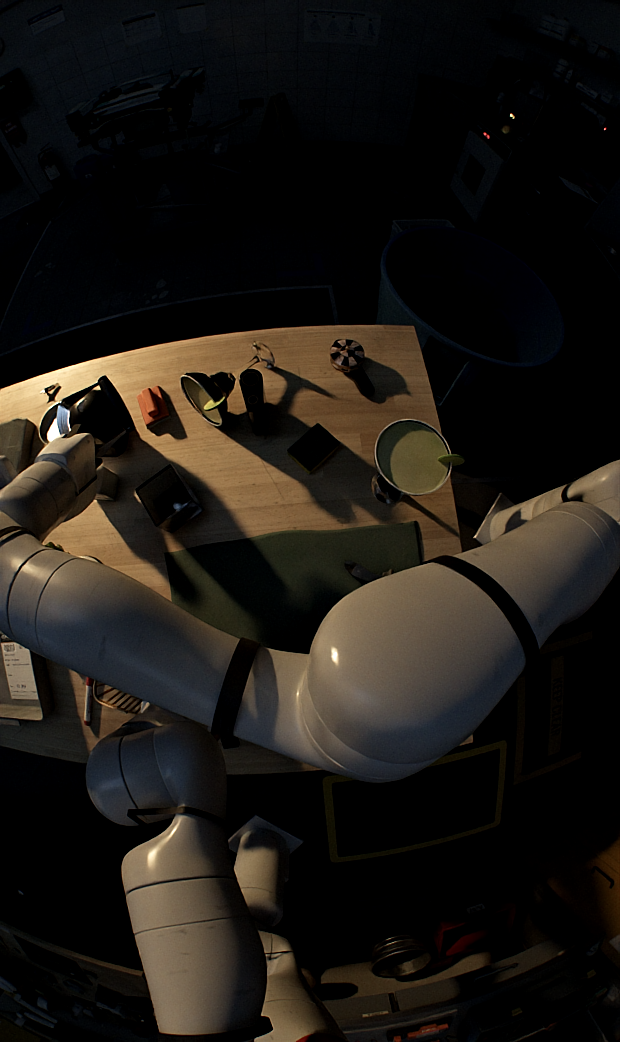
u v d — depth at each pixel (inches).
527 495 61.22
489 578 6.66
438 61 40.54
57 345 65.08
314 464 24.99
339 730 5.30
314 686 5.72
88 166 68.09
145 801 7.01
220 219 71.60
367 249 69.96
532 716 54.96
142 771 7.34
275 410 26.56
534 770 53.13
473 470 61.69
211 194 59.05
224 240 69.79
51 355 64.66
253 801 52.31
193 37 30.77
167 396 26.67
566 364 51.46
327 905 48.16
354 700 4.86
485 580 6.59
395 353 27.58
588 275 38.30
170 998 2.36
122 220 61.43
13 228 75.24
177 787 7.18
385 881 49.33
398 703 4.73
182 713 7.05
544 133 35.16
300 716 7.17
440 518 25.54
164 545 24.92
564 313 47.68
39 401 26.65
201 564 24.66
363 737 4.92
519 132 38.79
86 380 26.93
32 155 55.94
